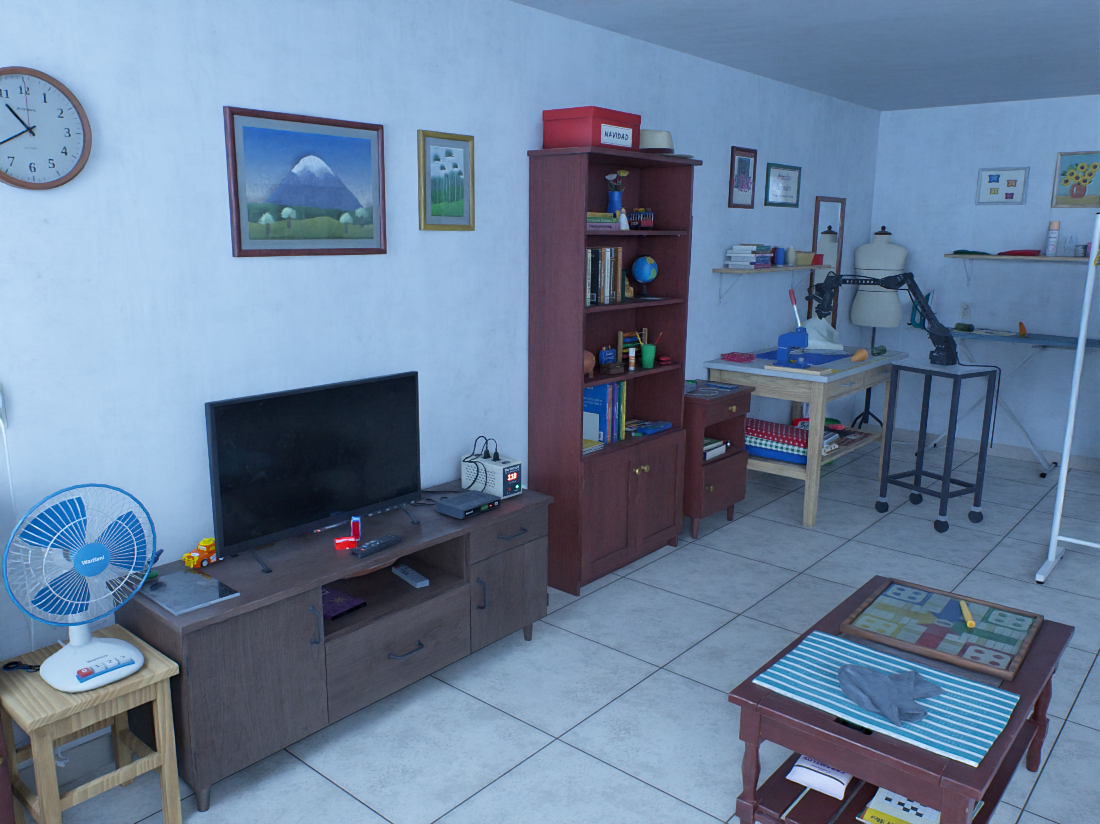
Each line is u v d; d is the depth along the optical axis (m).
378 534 2.690
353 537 2.611
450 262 3.176
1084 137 5.315
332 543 2.610
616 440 3.747
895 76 4.696
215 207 2.460
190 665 2.107
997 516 4.658
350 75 2.737
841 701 1.978
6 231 2.071
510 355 3.498
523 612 3.074
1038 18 3.399
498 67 3.219
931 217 5.960
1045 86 4.968
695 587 3.694
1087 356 5.483
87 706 1.946
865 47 3.964
